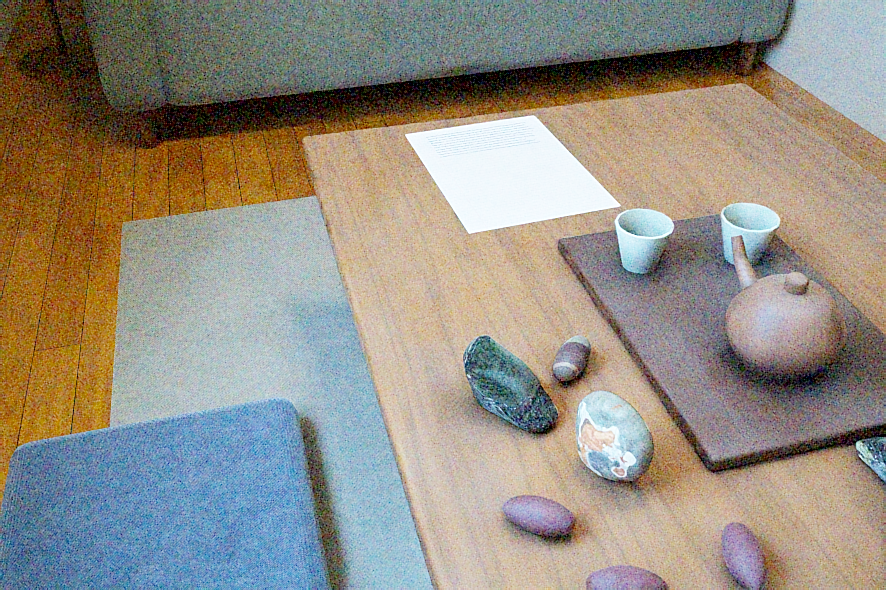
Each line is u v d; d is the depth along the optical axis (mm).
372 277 1028
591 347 920
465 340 932
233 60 2002
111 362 1474
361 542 1158
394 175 1231
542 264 1046
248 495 1139
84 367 1465
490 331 944
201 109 2302
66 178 2002
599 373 886
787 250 1036
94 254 1744
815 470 778
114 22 1891
